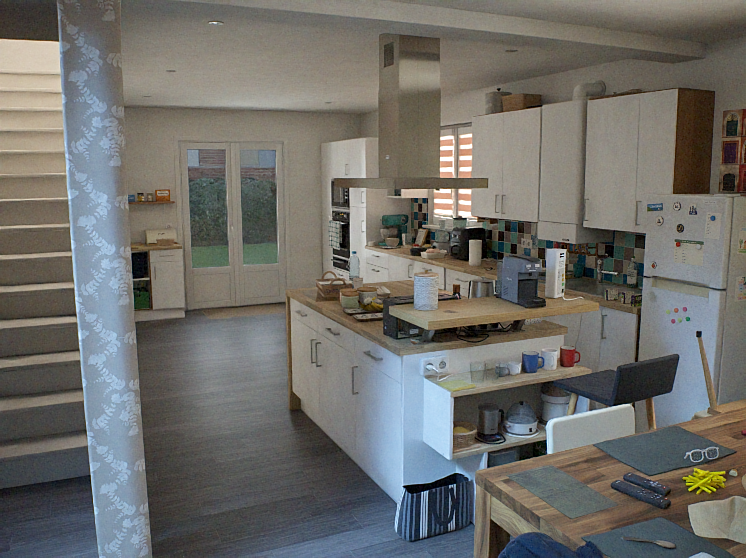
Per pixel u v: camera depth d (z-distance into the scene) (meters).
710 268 3.545
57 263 4.660
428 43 3.848
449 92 6.793
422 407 3.249
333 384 4.071
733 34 3.857
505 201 5.671
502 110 5.852
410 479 3.281
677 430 2.450
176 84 6.035
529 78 5.790
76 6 2.205
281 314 8.308
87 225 2.310
